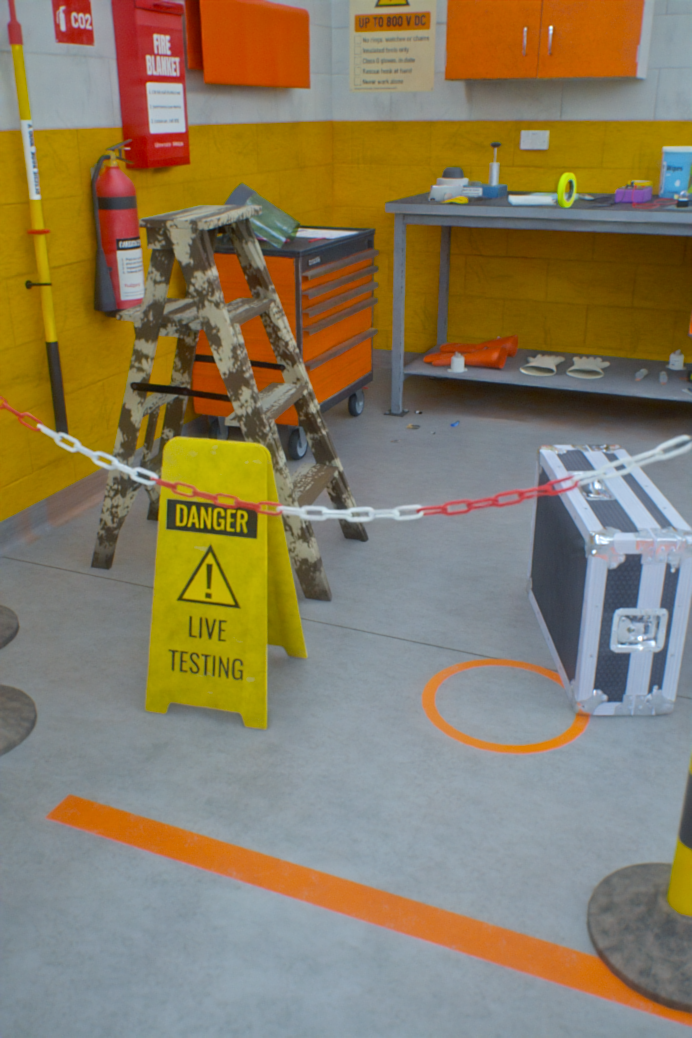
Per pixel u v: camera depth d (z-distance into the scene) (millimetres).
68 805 1875
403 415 4235
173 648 2124
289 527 2596
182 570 2090
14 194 2766
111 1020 1432
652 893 1583
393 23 4384
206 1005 1455
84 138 3009
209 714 2156
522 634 2477
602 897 1618
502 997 1466
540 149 4336
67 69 2891
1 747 2017
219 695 2112
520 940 1566
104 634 2487
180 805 1874
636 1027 1417
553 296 4551
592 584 2010
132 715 2154
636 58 3794
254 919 1610
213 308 2432
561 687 2250
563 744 2047
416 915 1615
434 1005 1454
